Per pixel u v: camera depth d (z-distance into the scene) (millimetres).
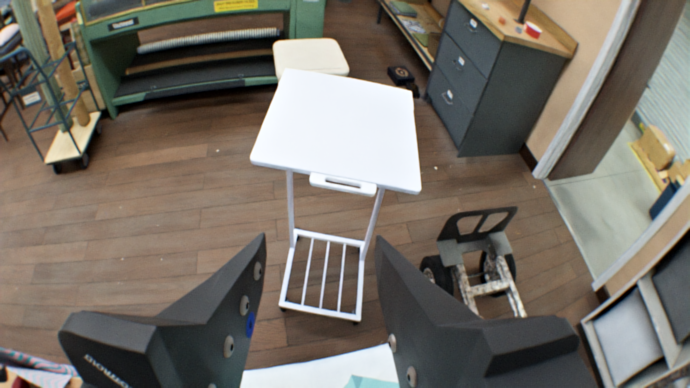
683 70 2284
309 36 1980
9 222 1271
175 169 1752
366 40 3085
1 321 913
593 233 1883
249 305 100
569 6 1546
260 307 1344
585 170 2235
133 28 1557
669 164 2764
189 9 1616
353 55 2834
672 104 2631
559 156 1998
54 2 2393
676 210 942
